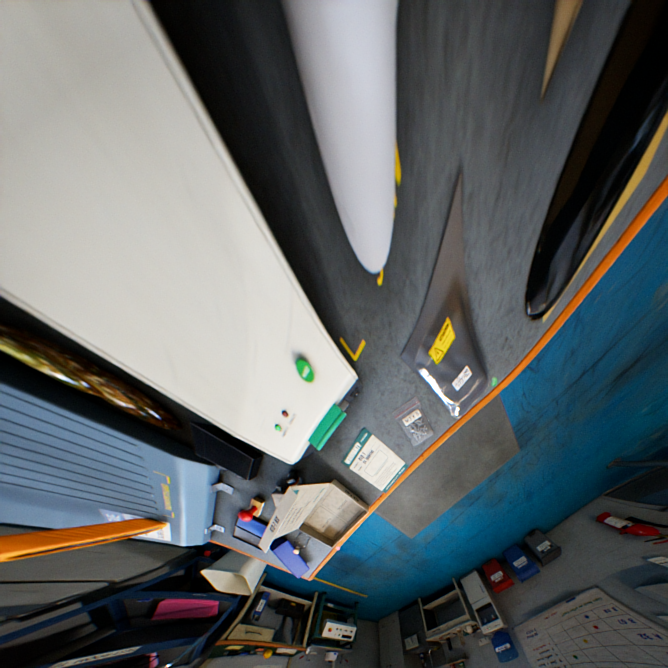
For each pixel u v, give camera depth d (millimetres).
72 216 117
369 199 160
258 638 1274
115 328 133
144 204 114
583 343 807
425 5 165
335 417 212
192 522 339
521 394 903
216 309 127
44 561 939
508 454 1217
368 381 259
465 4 168
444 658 2285
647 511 1454
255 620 1583
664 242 724
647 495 1531
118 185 113
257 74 165
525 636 1701
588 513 1776
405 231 187
